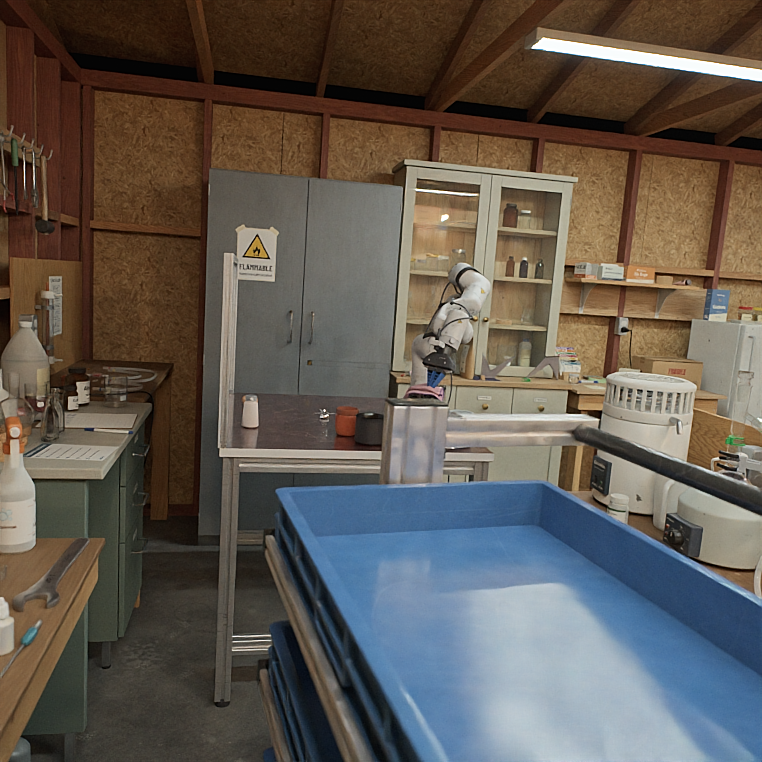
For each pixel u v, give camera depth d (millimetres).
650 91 3705
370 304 3355
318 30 3230
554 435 1010
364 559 830
